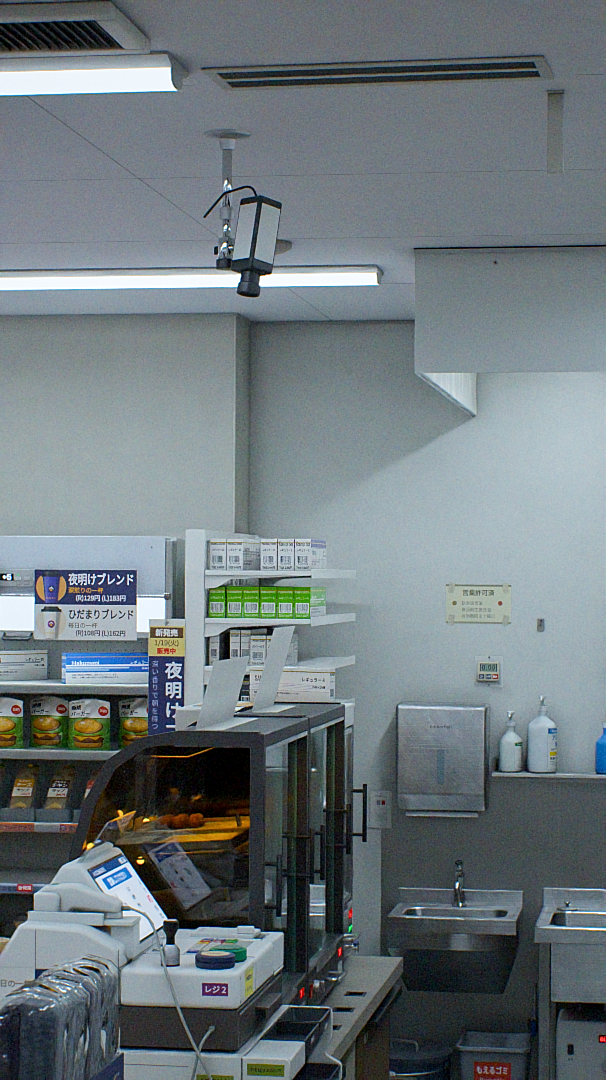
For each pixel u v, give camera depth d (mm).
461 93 4060
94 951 4432
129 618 6707
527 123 4324
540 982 7129
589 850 7536
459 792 7472
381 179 4945
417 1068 7310
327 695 6356
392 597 7652
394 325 7665
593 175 4878
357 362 7682
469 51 3735
